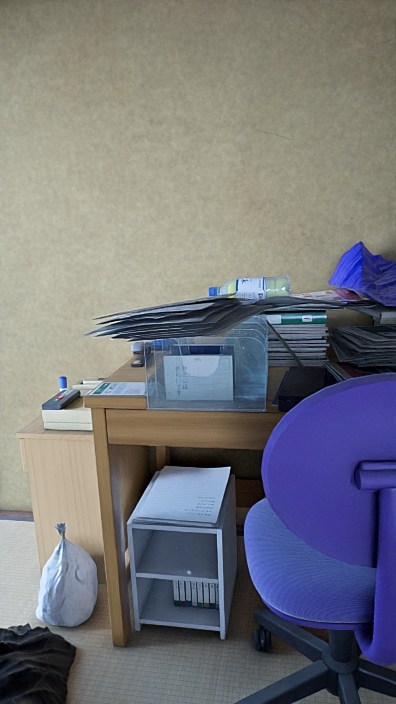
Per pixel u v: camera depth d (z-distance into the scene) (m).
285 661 1.296
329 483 0.771
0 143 1.715
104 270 1.757
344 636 1.070
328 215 1.591
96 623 1.447
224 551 1.346
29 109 1.671
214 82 1.557
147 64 1.577
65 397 1.580
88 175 1.689
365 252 1.534
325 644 1.160
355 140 1.528
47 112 1.664
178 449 1.870
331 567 0.938
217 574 1.351
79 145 1.671
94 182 1.691
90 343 1.830
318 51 1.489
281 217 1.616
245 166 1.599
